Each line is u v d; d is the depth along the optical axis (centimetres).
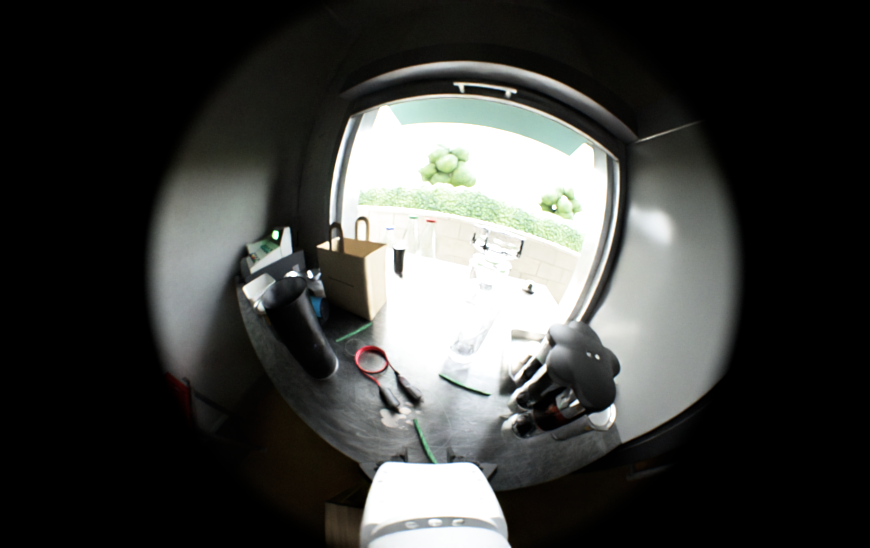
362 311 39.1
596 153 26.3
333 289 38.3
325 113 33.6
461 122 70.1
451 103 51.2
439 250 202.1
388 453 9.4
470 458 10.1
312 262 61.9
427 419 18.0
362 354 28.9
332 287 38.0
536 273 184.7
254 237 35.8
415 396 21.3
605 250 35.3
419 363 30.9
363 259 32.5
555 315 54.6
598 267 39.5
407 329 40.5
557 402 7.4
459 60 11.2
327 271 36.1
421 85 23.2
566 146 52.7
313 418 9.2
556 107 17.4
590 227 42.1
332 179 42.4
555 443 8.6
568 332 12.6
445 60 11.6
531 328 46.5
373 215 202.7
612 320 25.8
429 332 41.0
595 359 8.0
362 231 215.9
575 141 42.9
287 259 42.1
